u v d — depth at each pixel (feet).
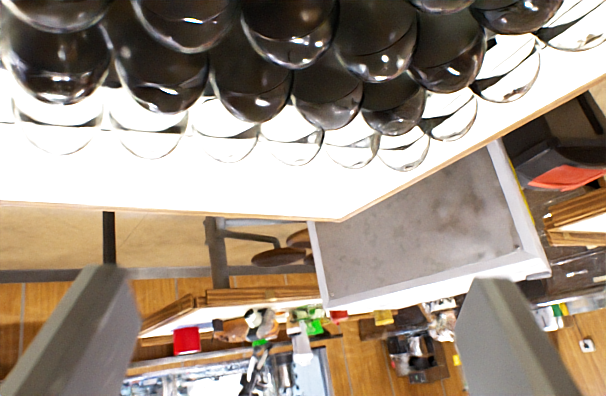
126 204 1.683
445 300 7.704
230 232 6.895
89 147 1.250
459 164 3.030
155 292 12.276
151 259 11.688
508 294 0.278
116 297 0.289
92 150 1.268
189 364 12.018
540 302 10.523
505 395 0.247
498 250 2.774
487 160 2.927
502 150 3.424
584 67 1.285
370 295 3.204
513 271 3.119
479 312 0.287
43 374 0.226
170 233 9.892
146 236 9.812
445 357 14.866
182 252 11.539
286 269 15.081
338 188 1.905
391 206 3.255
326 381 14.521
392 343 15.431
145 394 37.848
